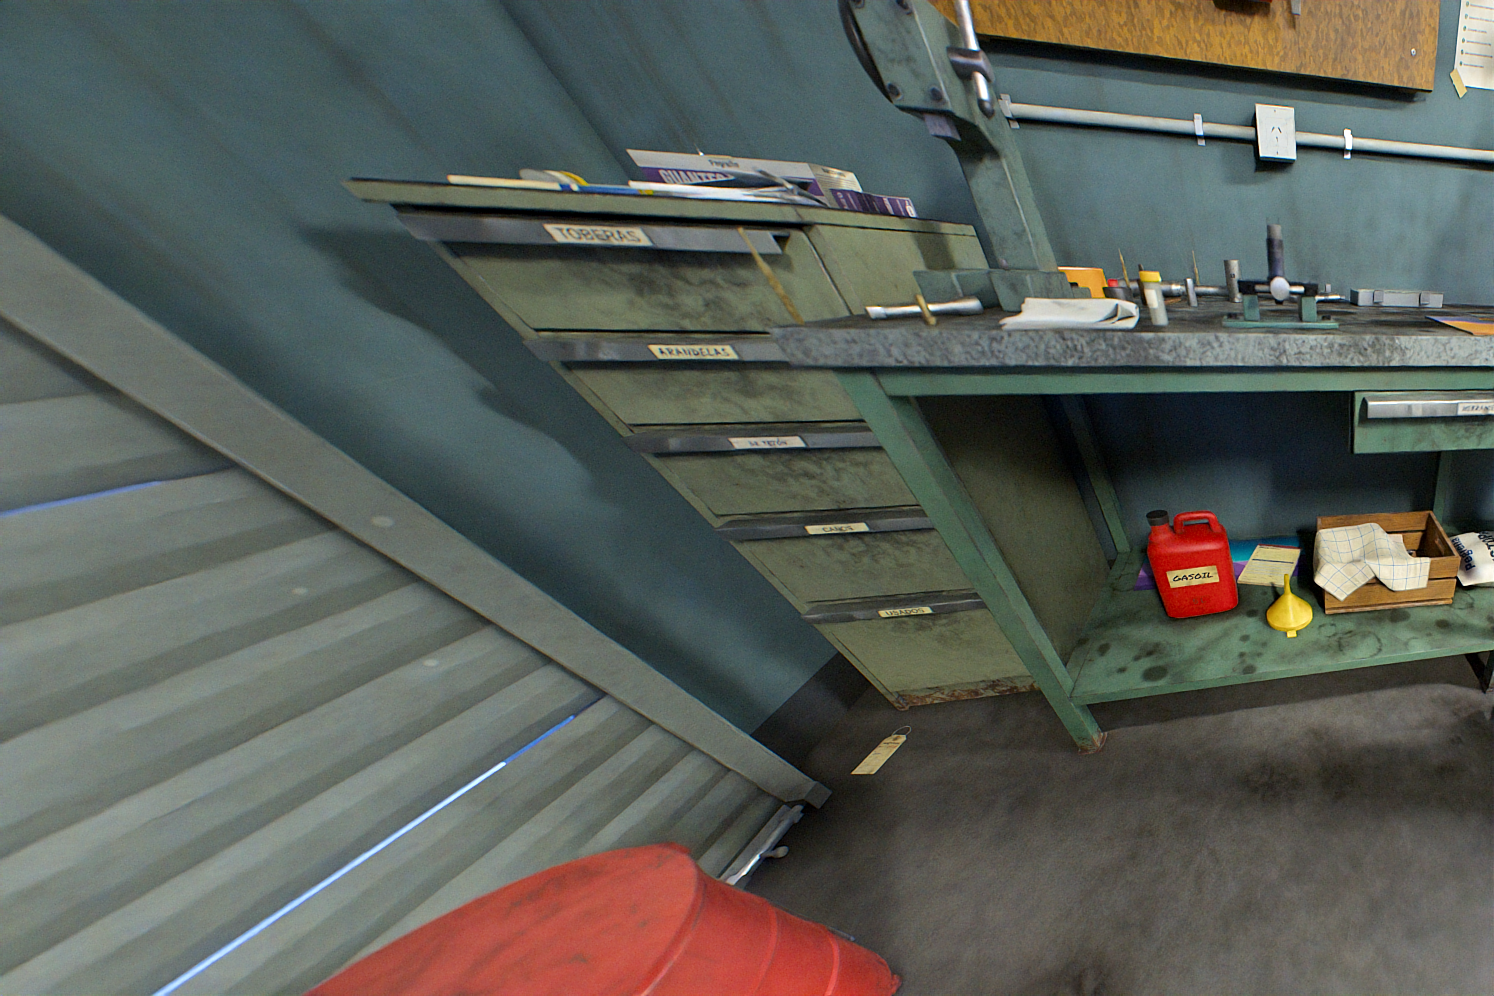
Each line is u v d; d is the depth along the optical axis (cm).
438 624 55.1
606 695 71.7
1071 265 100.3
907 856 84.7
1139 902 80.1
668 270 58.8
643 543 77.9
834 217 62.0
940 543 87.8
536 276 56.8
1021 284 65.1
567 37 71.1
